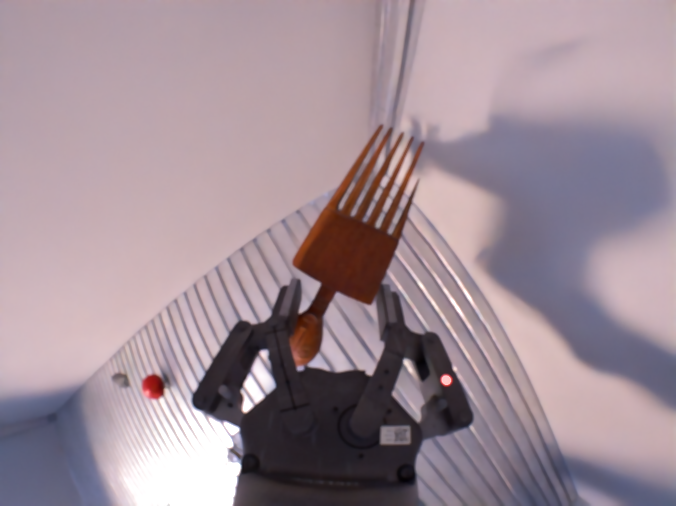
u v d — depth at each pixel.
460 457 0.260
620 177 0.063
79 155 0.085
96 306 0.217
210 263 0.386
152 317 0.379
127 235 0.193
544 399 0.250
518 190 0.180
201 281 0.402
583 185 0.099
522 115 0.121
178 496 0.237
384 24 0.137
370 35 0.157
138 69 0.076
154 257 0.261
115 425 0.290
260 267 0.401
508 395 0.289
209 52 0.103
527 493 0.191
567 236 0.140
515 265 0.241
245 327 0.106
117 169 0.127
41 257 0.096
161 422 0.310
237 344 0.098
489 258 0.293
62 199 0.092
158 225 0.225
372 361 0.341
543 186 0.144
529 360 0.277
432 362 0.093
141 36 0.057
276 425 0.067
